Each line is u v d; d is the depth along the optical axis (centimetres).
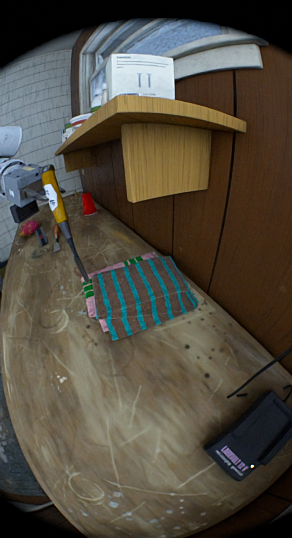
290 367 27.0
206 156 24.3
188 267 47.6
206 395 25.7
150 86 10.4
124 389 27.0
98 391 26.5
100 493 11.3
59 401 24.1
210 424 21.7
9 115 45.8
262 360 29.2
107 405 24.7
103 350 32.6
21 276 49.9
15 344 31.7
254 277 29.5
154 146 19.2
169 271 42.2
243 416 20.1
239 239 29.1
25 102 45.9
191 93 18.0
